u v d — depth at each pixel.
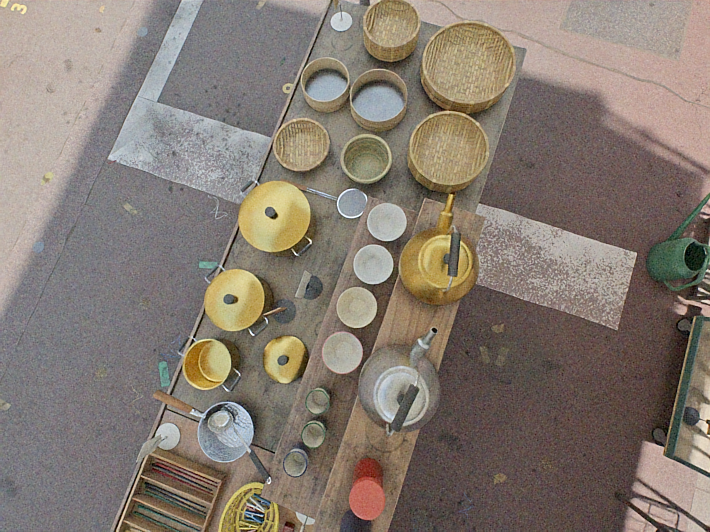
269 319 1.101
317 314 1.096
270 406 1.061
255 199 1.013
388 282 0.969
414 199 1.136
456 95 1.133
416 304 0.828
